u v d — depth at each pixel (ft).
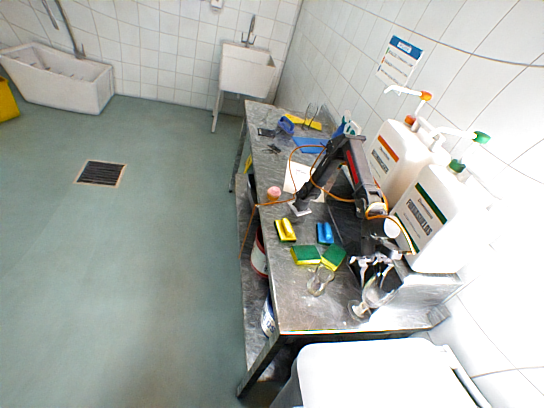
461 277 3.064
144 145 9.036
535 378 2.560
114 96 10.853
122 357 4.599
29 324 4.680
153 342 4.906
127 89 10.967
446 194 2.548
